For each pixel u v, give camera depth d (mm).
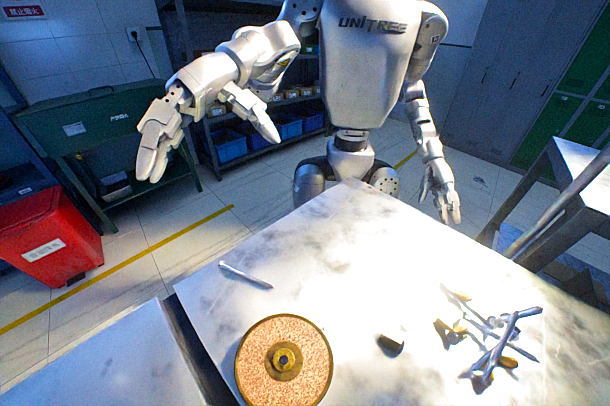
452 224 1406
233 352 206
